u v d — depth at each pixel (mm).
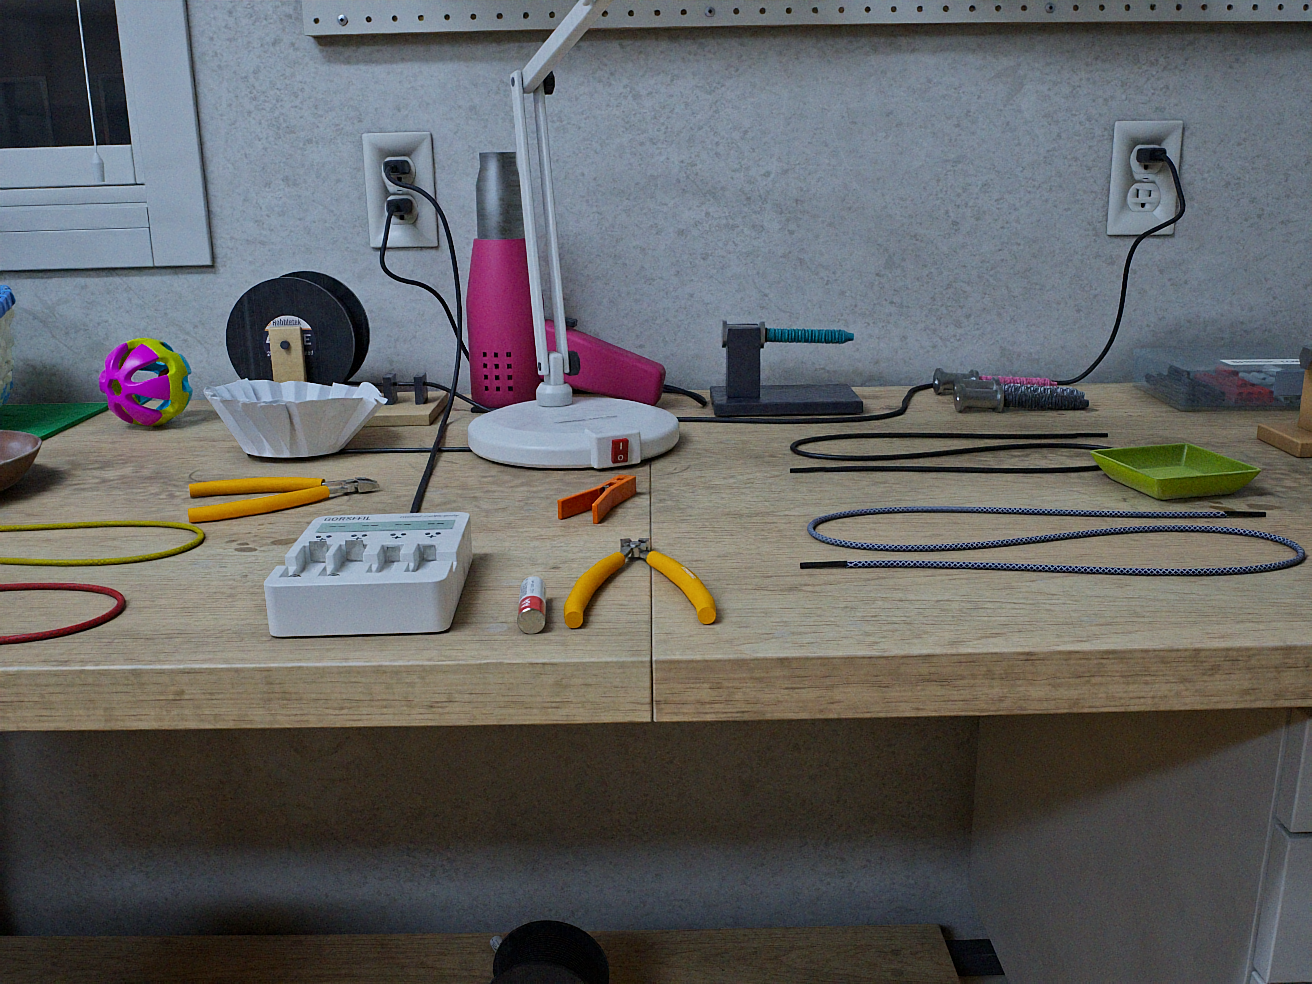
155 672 590
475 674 591
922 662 591
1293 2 1146
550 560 735
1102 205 1221
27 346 1255
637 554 730
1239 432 1031
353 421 993
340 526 708
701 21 1149
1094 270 1240
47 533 807
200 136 1198
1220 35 1176
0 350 1105
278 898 1441
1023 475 906
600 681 593
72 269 1233
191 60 1176
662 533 783
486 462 975
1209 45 1179
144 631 633
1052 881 1055
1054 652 590
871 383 1271
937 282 1242
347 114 1193
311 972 1341
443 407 1185
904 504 837
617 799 1406
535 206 1219
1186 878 782
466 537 706
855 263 1237
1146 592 662
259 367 1118
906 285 1243
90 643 618
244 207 1217
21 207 1329
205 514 822
